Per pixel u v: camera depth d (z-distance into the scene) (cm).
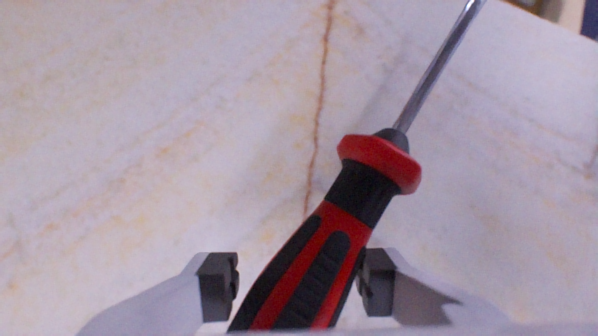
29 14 33.7
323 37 35.7
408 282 7.1
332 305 7.0
